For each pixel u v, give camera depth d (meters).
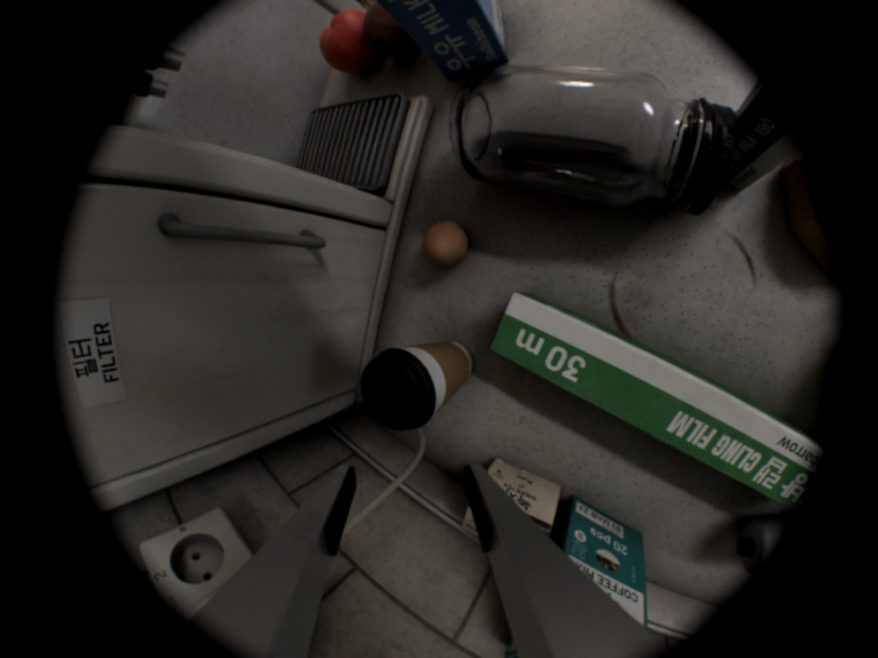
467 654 0.132
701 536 0.169
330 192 0.201
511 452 0.262
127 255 0.099
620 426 0.207
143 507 0.142
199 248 0.135
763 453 0.114
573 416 0.227
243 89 0.270
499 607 0.173
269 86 0.297
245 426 0.207
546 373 0.188
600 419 0.215
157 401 0.135
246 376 0.195
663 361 0.150
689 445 0.141
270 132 0.335
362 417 0.359
